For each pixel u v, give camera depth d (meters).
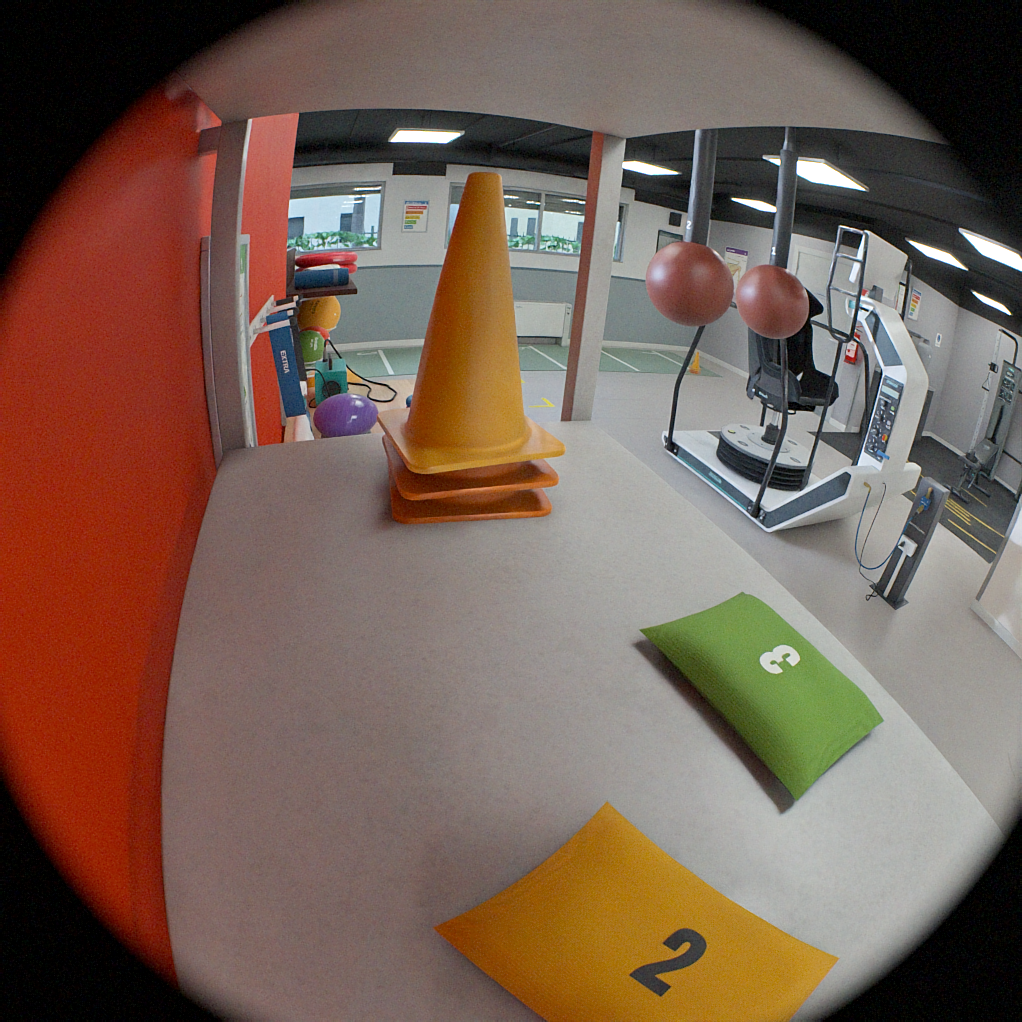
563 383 5.499
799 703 0.250
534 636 0.327
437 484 0.422
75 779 0.137
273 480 0.468
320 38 0.179
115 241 0.208
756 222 6.063
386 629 0.319
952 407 5.968
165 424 0.366
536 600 0.357
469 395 0.404
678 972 0.129
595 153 0.495
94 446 0.219
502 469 0.444
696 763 0.249
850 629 2.387
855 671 0.309
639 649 0.324
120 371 0.255
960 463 5.587
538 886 0.170
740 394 6.132
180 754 0.212
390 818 0.210
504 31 0.195
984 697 1.871
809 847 0.197
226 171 0.360
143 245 0.260
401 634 0.317
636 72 0.246
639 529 0.449
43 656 0.140
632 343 7.676
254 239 0.835
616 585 0.379
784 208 1.640
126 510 0.270
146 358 0.307
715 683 0.277
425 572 0.372
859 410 5.468
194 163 0.335
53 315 0.150
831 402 3.137
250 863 0.173
